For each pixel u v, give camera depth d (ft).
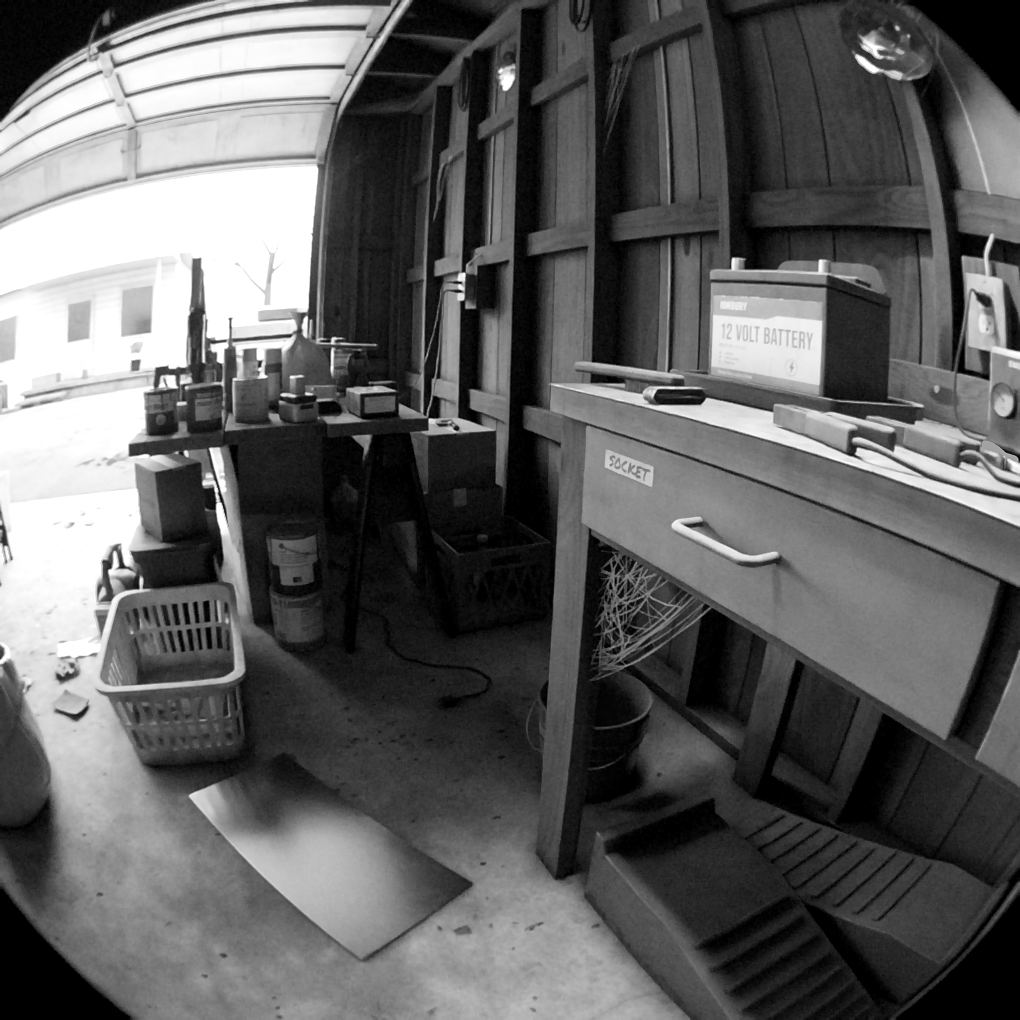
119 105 6.575
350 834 3.734
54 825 2.849
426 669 6.070
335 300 12.880
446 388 10.974
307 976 2.412
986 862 2.184
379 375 13.755
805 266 2.605
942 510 1.139
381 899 3.166
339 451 8.887
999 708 0.944
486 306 9.067
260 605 6.707
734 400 2.466
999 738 0.923
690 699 5.263
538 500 8.365
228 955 2.391
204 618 5.829
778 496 1.679
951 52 1.591
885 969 1.791
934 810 2.892
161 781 3.872
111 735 4.246
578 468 2.842
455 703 5.513
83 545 8.578
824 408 2.045
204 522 5.872
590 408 2.571
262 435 5.265
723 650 5.201
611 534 2.535
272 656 6.060
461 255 9.392
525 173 7.409
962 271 2.567
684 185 4.949
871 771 3.479
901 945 1.777
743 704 4.956
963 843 2.514
